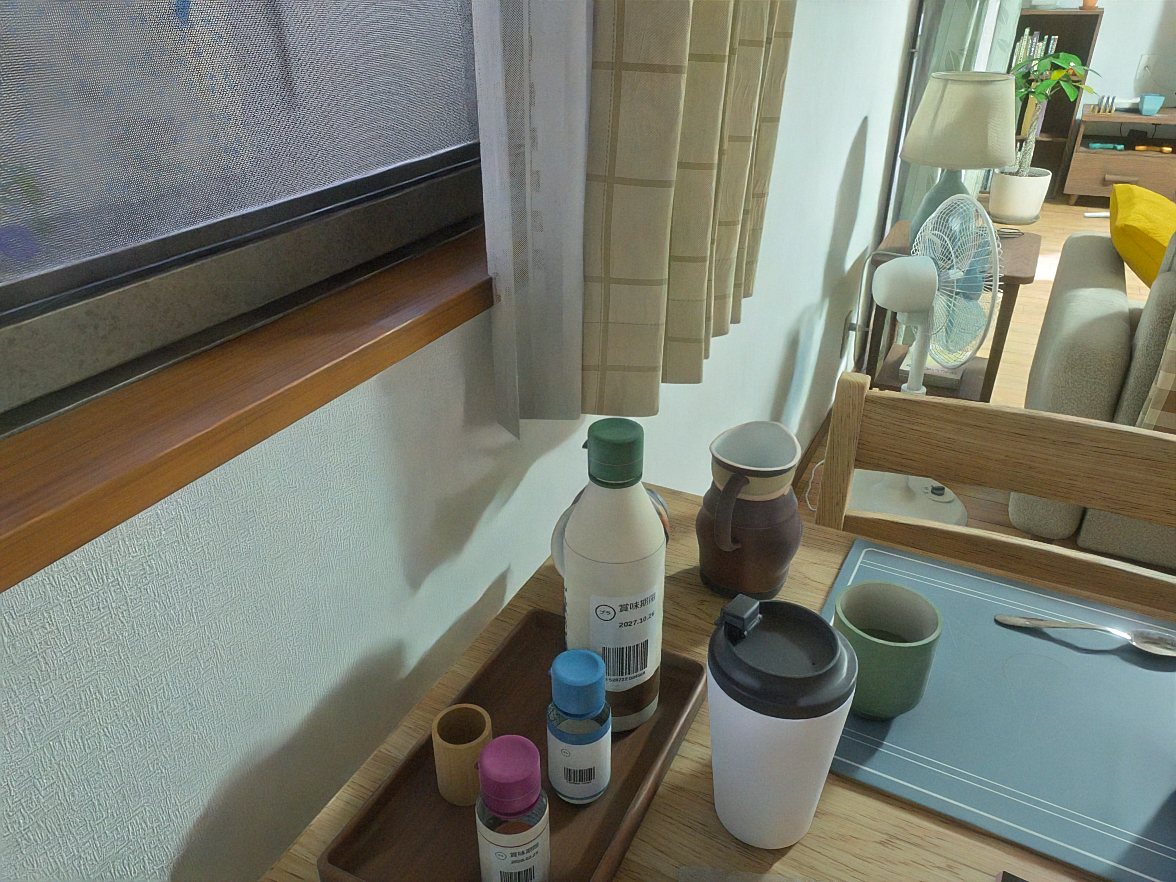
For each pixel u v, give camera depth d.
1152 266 1.929
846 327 2.484
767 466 0.756
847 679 0.490
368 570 0.683
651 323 0.771
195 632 0.537
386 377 0.652
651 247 0.733
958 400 0.886
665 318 0.837
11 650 0.434
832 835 0.555
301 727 0.650
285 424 0.536
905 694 0.604
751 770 0.509
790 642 0.514
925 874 0.532
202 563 0.530
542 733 0.620
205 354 0.573
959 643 0.702
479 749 0.550
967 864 0.538
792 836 0.541
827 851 0.546
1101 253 2.134
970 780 0.587
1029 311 3.405
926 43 2.445
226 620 0.558
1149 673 0.674
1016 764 0.599
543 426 0.905
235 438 0.502
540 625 0.715
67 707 0.469
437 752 0.554
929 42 2.440
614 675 0.591
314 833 0.559
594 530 0.549
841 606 0.632
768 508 0.709
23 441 0.471
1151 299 1.617
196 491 0.515
